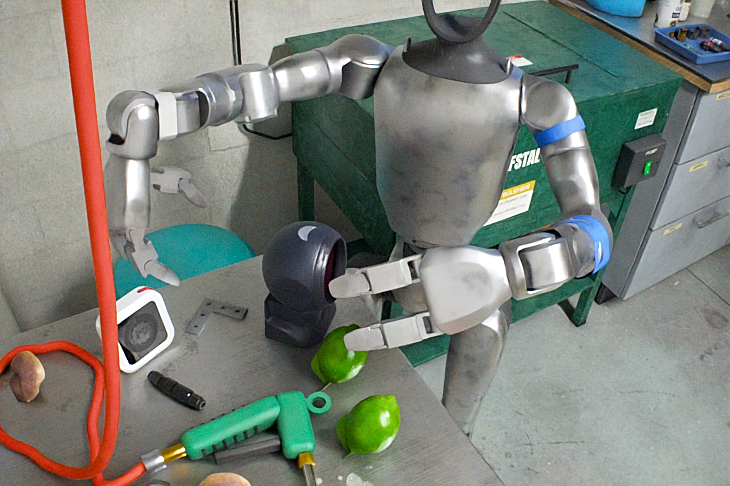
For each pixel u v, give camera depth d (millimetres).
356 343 649
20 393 659
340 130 1351
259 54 1507
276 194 1798
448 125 857
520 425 1729
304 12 1498
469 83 837
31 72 1239
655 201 1758
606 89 1353
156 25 1329
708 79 1466
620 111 1408
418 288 1081
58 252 1533
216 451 637
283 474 632
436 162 893
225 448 642
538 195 1435
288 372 733
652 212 1780
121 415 670
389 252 1316
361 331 645
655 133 1546
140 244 675
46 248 1507
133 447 640
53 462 594
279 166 1744
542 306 1804
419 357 1643
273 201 1808
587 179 800
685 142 1605
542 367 1891
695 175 1744
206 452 629
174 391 685
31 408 663
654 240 1847
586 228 718
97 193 354
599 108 1353
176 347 750
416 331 630
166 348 748
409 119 874
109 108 653
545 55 1469
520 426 1726
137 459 630
